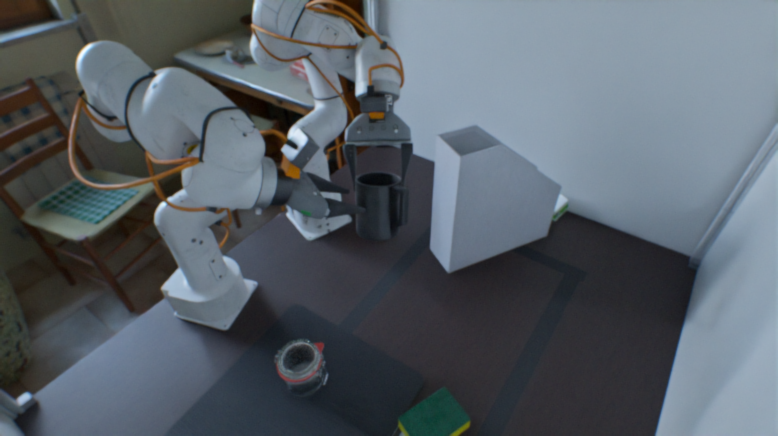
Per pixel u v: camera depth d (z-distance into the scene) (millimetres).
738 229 812
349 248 1068
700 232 987
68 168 2102
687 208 974
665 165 950
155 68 2383
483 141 913
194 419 759
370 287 976
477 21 1016
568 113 1011
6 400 746
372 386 798
